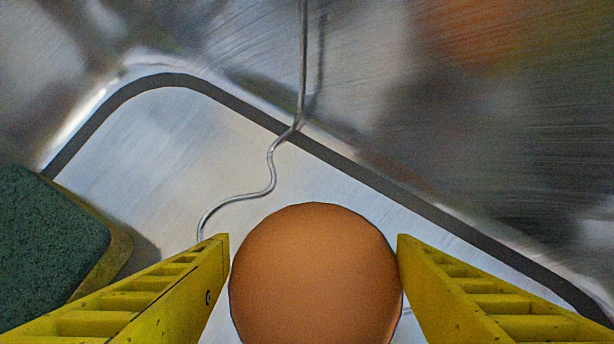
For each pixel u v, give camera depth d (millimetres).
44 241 162
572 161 127
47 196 169
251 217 193
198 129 213
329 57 156
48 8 177
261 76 197
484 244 177
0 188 170
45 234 163
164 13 199
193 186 201
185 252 117
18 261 160
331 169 197
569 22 91
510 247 174
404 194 188
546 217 158
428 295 102
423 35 120
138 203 200
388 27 125
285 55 173
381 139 181
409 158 179
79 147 211
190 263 106
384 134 177
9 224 165
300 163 201
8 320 152
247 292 124
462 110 137
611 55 92
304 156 201
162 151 210
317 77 173
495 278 93
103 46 207
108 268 177
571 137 119
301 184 198
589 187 132
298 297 116
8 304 154
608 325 161
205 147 209
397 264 140
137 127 216
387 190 190
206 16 185
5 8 163
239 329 132
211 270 118
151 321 74
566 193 141
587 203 139
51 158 206
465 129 145
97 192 204
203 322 109
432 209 184
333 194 194
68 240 162
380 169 190
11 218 166
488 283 91
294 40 160
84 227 164
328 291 116
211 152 208
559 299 168
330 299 115
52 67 194
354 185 194
